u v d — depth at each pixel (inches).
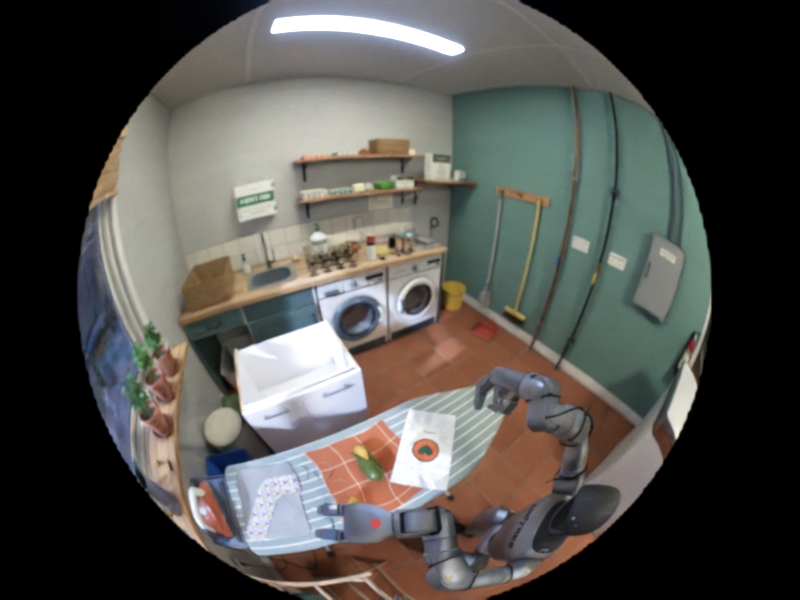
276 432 37.95
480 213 98.16
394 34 30.72
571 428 12.25
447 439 28.17
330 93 62.72
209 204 59.94
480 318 110.03
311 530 16.42
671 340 34.32
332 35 30.57
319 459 25.36
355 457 24.87
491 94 68.22
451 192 109.23
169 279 47.58
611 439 45.46
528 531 10.38
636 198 39.20
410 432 29.45
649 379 42.34
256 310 62.34
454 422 30.49
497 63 42.57
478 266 108.70
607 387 59.52
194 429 36.36
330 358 62.05
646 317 44.22
